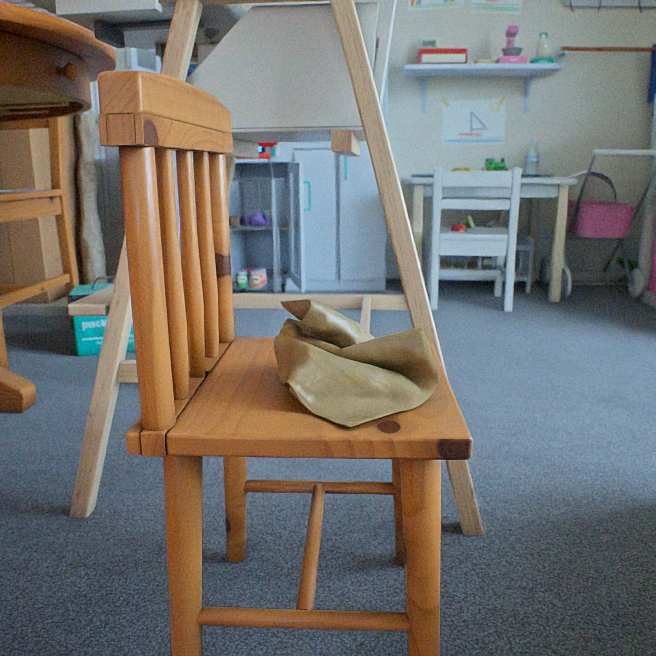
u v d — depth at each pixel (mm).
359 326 573
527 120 2575
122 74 391
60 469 1029
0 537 832
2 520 873
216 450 465
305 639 650
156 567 772
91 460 868
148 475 1010
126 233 437
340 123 821
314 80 809
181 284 513
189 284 568
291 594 722
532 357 1619
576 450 1083
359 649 636
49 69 1074
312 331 556
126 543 822
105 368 846
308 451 462
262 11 792
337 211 2444
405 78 2574
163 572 762
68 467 1036
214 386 565
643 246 2270
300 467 1036
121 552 802
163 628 666
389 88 2589
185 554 506
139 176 422
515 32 2322
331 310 548
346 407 504
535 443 1114
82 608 695
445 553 797
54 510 902
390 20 782
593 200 2635
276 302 1296
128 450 470
